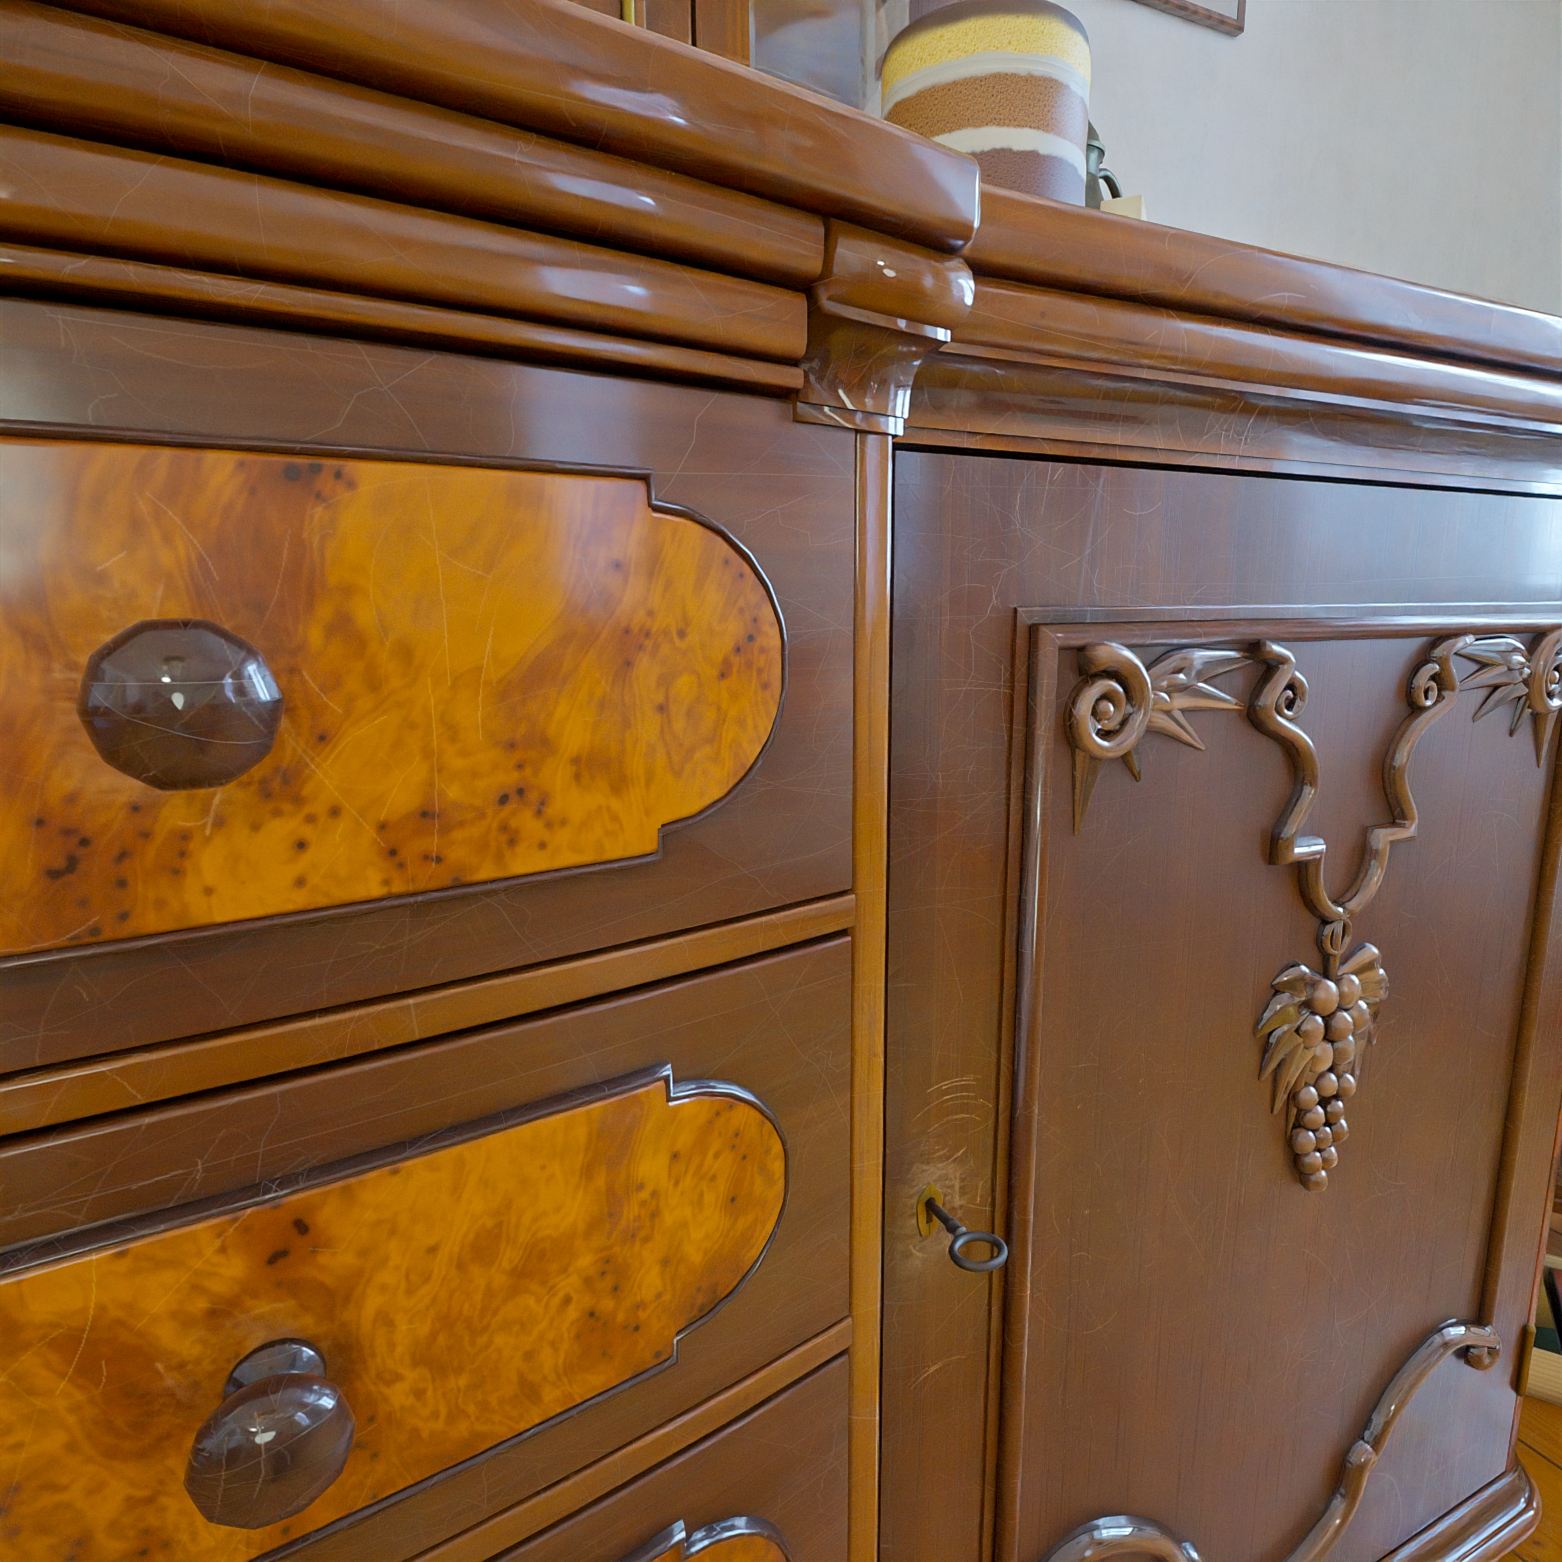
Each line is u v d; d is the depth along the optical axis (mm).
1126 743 441
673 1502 368
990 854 434
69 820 229
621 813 308
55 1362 244
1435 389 485
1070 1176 484
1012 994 451
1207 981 508
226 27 206
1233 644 477
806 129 282
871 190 300
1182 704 458
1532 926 650
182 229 217
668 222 272
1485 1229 687
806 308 312
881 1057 406
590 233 268
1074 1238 493
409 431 261
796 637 346
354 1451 289
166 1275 255
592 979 316
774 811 351
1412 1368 660
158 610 232
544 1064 311
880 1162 415
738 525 324
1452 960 612
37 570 219
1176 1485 568
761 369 312
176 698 206
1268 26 1239
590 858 304
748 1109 356
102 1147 247
